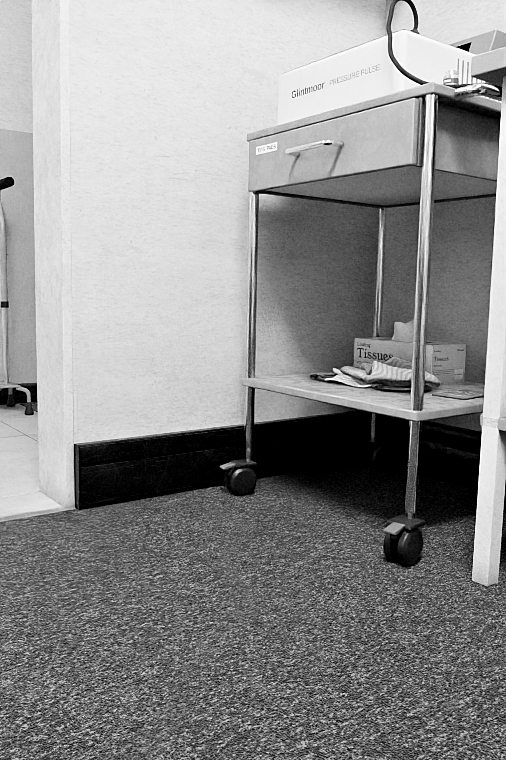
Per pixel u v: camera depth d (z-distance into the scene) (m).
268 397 1.708
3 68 2.520
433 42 1.247
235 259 1.603
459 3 1.608
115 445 1.446
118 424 1.476
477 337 1.628
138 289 1.467
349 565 1.165
